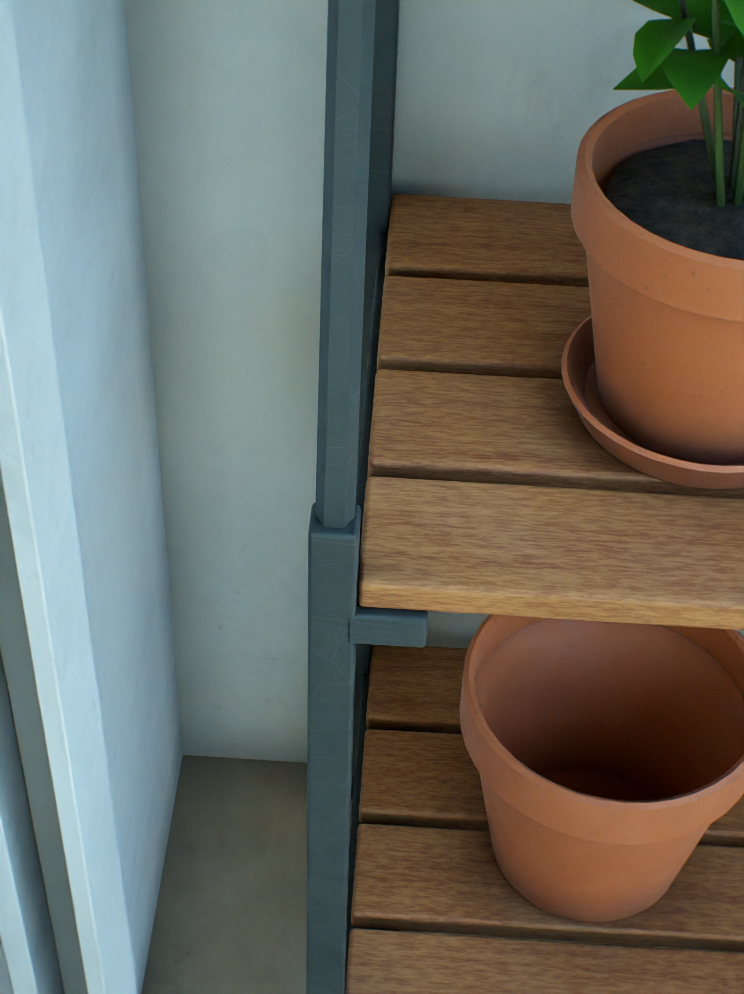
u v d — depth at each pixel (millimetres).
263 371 1013
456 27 851
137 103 892
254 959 1147
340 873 825
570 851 920
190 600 1155
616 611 692
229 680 1211
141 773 1069
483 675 970
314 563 677
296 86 880
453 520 718
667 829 883
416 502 725
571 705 1035
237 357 1007
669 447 737
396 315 822
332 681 727
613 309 702
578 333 784
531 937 997
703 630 977
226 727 1248
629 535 714
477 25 850
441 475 747
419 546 706
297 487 1077
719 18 630
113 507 909
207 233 947
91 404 830
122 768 992
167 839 1214
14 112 471
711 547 710
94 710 653
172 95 888
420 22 851
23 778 671
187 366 1014
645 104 729
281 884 1192
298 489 1078
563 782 1055
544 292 839
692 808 877
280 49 866
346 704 737
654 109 734
